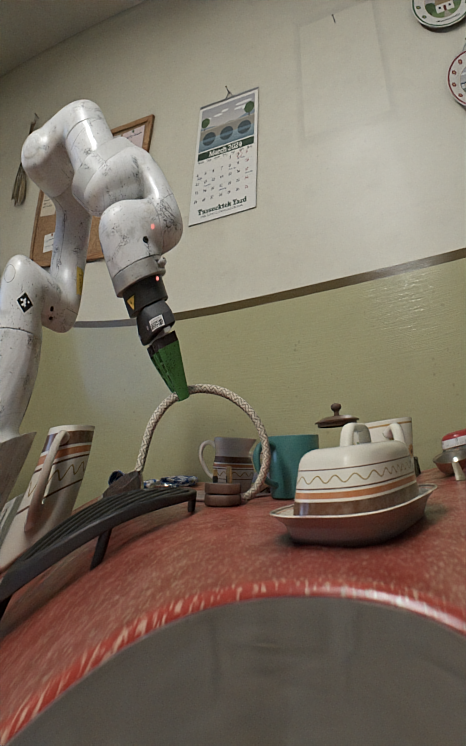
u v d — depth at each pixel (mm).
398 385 938
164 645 252
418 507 319
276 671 228
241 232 1284
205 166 1452
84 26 2187
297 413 983
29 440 518
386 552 258
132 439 1065
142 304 580
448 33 1349
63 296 672
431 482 534
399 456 346
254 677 232
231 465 671
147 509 407
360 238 1141
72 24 2172
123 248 597
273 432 976
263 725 227
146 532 414
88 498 1033
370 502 288
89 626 296
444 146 1176
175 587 273
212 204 1367
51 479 668
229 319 1167
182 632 250
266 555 277
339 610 224
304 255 1177
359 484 297
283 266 1184
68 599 361
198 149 1501
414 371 941
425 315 993
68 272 725
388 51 1402
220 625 243
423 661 211
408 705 210
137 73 1848
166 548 345
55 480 668
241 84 1582
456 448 663
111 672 261
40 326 589
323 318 1077
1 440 504
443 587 224
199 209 1376
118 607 291
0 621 442
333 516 270
